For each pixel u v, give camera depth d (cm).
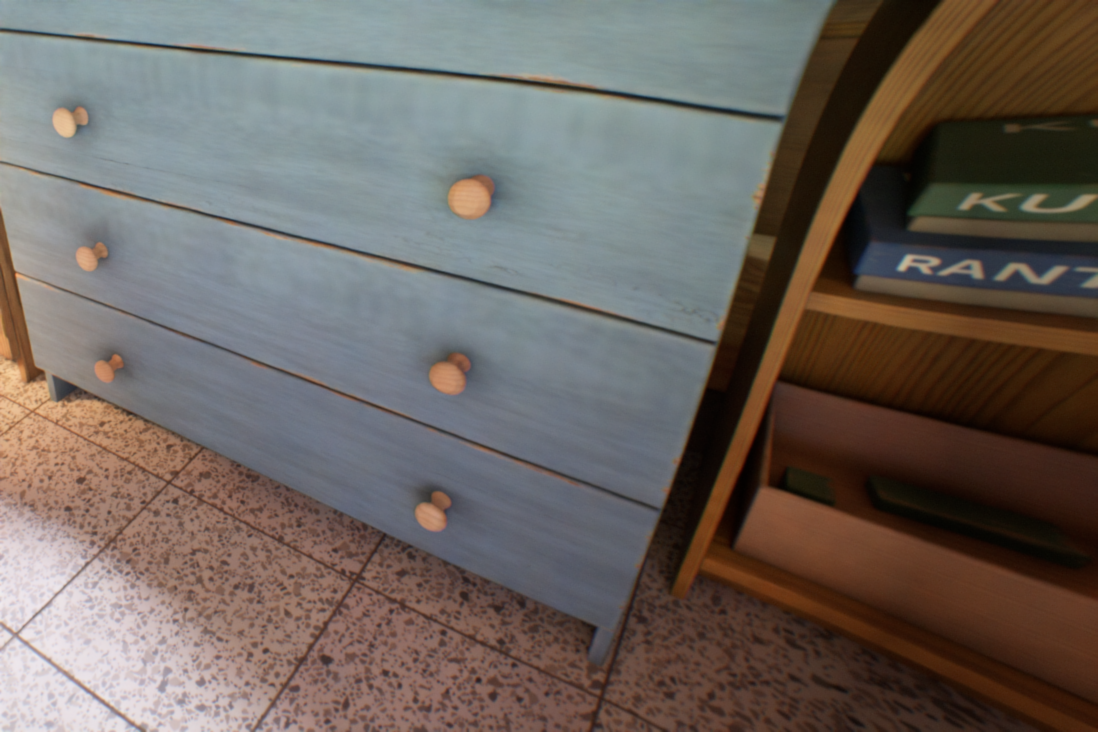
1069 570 81.5
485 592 90.5
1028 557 82.1
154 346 101.7
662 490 64.7
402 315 74.2
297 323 83.4
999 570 70.0
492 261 65.9
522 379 69.1
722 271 54.2
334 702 80.3
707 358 57.6
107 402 128.1
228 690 82.6
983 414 84.9
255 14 69.9
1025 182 59.9
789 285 65.1
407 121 65.2
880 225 64.7
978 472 84.9
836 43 78.2
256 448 97.5
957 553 70.7
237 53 74.0
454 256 68.0
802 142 82.7
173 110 81.2
